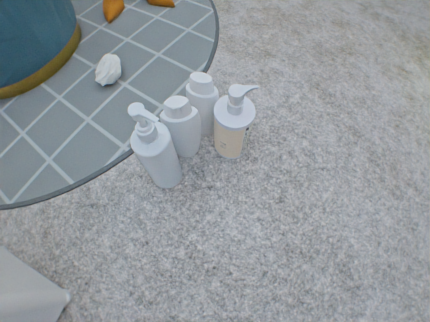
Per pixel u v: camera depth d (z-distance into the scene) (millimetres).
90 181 520
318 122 578
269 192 508
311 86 625
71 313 411
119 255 457
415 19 774
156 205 498
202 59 657
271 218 486
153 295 428
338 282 432
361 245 459
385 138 561
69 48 662
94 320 407
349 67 658
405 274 431
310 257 453
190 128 434
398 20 768
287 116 585
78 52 687
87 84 629
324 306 415
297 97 609
